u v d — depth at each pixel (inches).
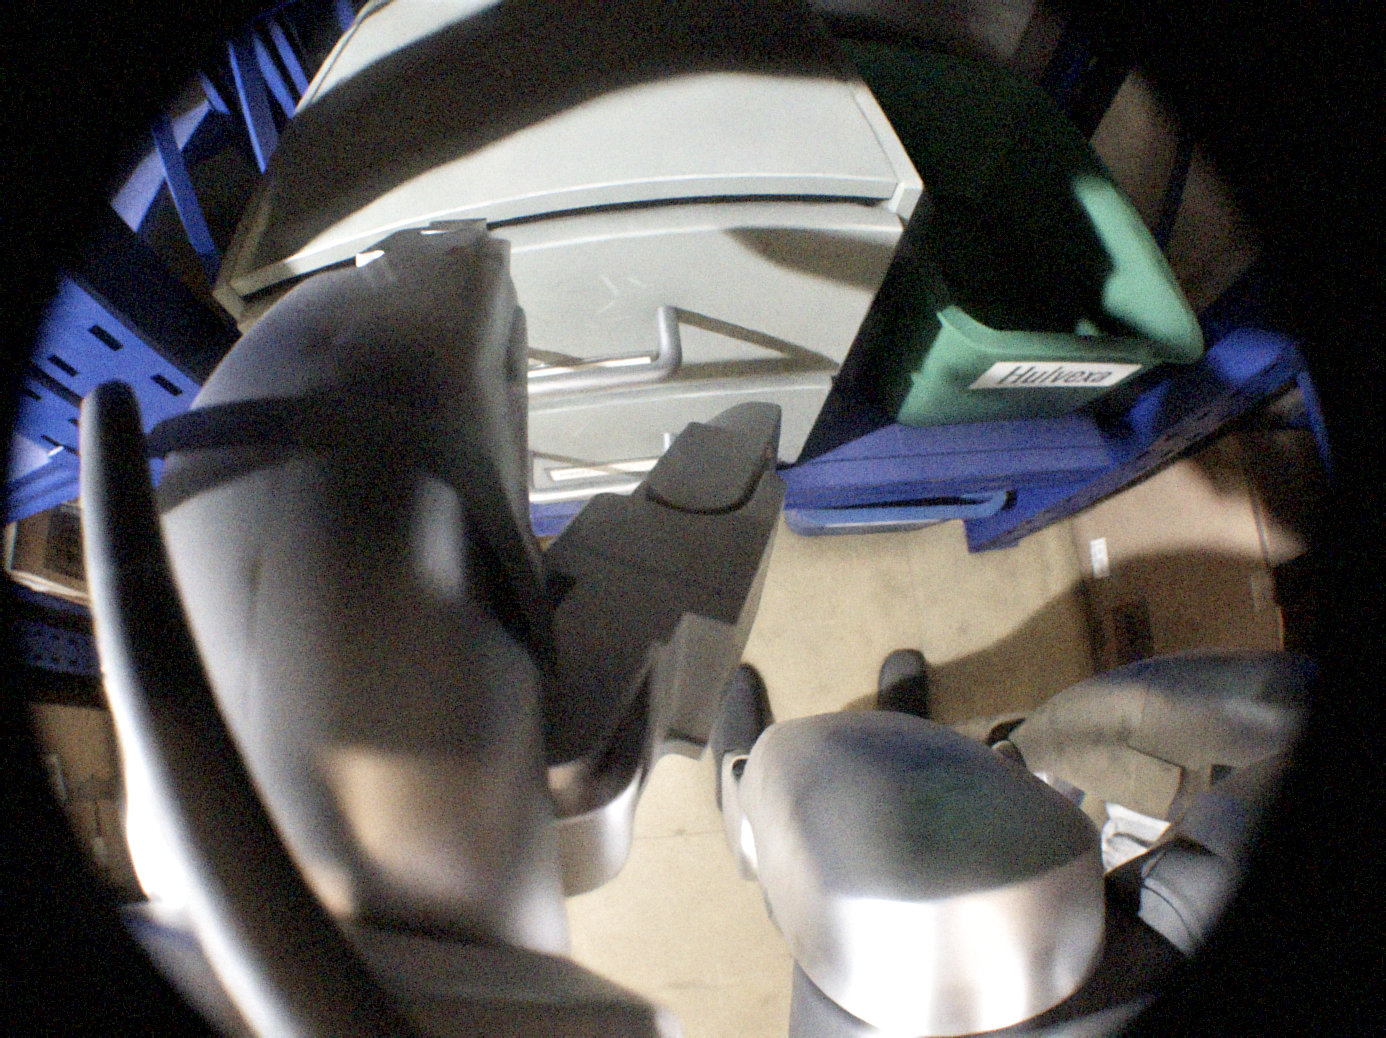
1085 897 3.82
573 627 2.43
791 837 6.39
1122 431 18.11
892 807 5.74
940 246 21.17
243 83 8.55
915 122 18.38
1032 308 20.33
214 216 21.00
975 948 3.73
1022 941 3.64
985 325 20.22
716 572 2.82
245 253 7.67
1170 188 12.36
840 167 7.70
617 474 17.92
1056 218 17.25
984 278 20.81
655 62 8.49
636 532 3.01
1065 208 16.54
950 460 19.08
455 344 2.00
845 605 32.17
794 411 14.91
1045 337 11.91
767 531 3.14
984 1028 3.29
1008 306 20.49
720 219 8.24
